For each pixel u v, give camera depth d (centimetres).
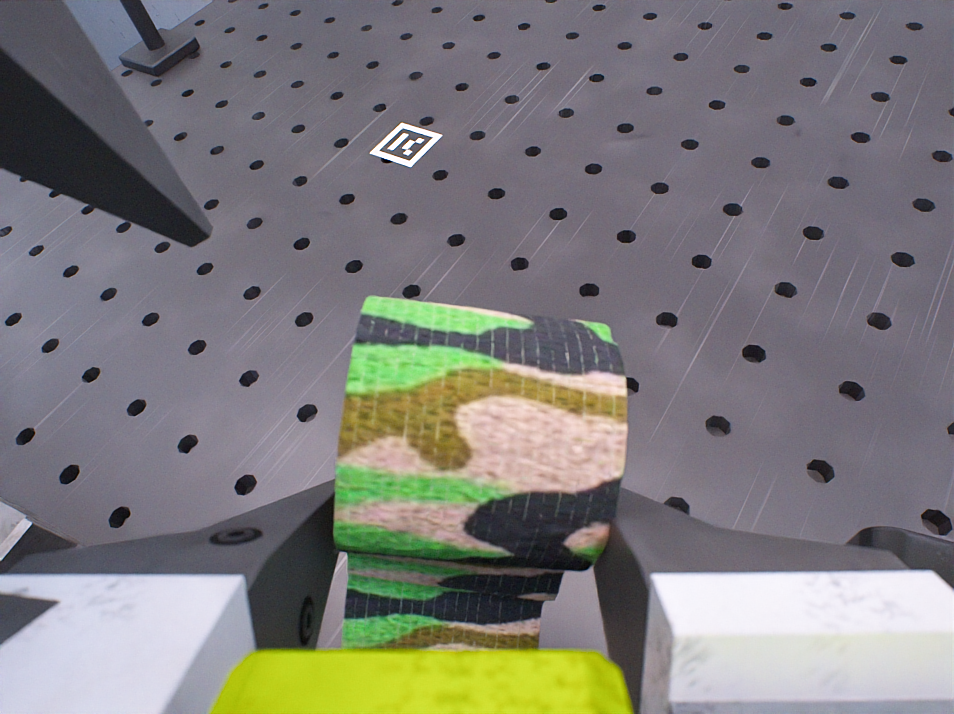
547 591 14.2
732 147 43.0
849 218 37.8
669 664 7.3
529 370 10.8
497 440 10.4
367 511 10.5
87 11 151.8
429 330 11.1
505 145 46.7
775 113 44.4
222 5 68.1
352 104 52.9
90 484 34.8
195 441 36.5
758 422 31.1
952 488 27.9
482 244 41.1
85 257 46.4
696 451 30.7
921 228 36.6
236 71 59.1
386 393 10.3
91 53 9.2
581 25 54.9
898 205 37.9
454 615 15.4
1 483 35.7
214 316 40.9
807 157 41.4
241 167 50.0
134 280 44.1
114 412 37.5
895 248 36.0
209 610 7.6
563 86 49.9
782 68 47.2
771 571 8.5
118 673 6.6
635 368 34.0
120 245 46.6
